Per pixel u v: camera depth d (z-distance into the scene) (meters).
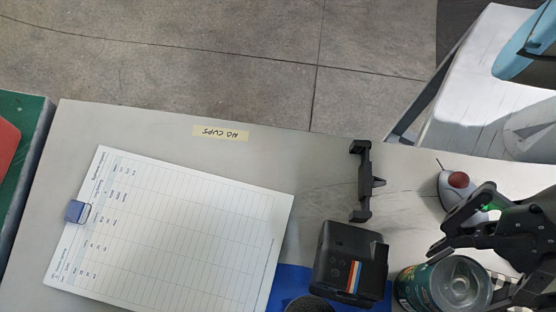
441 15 1.453
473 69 0.649
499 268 0.444
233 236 0.445
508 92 0.638
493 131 0.619
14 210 0.466
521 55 0.457
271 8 1.460
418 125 1.337
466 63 0.652
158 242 0.443
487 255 0.448
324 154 0.479
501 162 0.479
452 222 0.314
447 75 0.685
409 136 1.096
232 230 0.447
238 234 0.446
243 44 1.414
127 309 0.428
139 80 1.370
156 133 0.484
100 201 0.456
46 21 1.429
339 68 1.396
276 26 1.438
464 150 0.610
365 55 1.409
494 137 0.617
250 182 0.468
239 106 1.347
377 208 0.462
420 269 0.375
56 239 0.447
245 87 1.367
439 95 0.663
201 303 0.425
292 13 1.455
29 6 1.441
